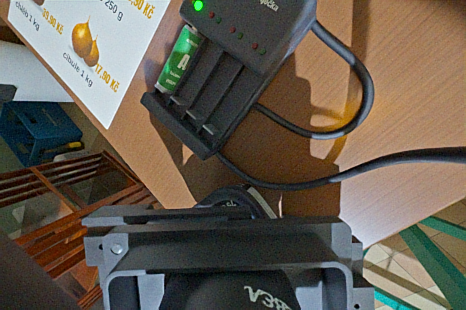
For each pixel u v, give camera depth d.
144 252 0.075
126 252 0.078
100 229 0.105
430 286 0.825
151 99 0.158
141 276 0.085
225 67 0.145
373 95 0.120
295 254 0.069
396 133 0.122
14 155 1.432
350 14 0.121
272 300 0.059
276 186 0.152
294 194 0.153
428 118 0.115
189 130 0.152
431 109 0.114
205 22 0.124
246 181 0.167
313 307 0.086
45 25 0.230
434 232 0.788
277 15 0.108
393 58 0.117
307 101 0.138
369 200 0.134
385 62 0.118
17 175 0.830
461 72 0.107
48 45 0.235
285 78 0.141
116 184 1.146
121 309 0.074
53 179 0.983
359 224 0.139
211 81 0.151
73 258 0.648
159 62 0.180
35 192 0.873
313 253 0.069
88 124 1.489
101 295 0.983
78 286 0.869
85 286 0.846
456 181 0.116
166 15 0.169
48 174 0.945
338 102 0.131
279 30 0.109
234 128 0.154
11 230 1.146
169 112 0.156
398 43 0.115
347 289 0.066
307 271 0.084
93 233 0.105
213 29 0.123
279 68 0.135
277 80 0.144
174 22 0.167
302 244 0.075
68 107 1.547
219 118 0.154
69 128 1.486
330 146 0.138
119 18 0.187
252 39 0.115
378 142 0.127
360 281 0.107
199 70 0.153
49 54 0.237
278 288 0.066
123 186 1.125
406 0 0.111
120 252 0.085
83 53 0.214
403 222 0.129
